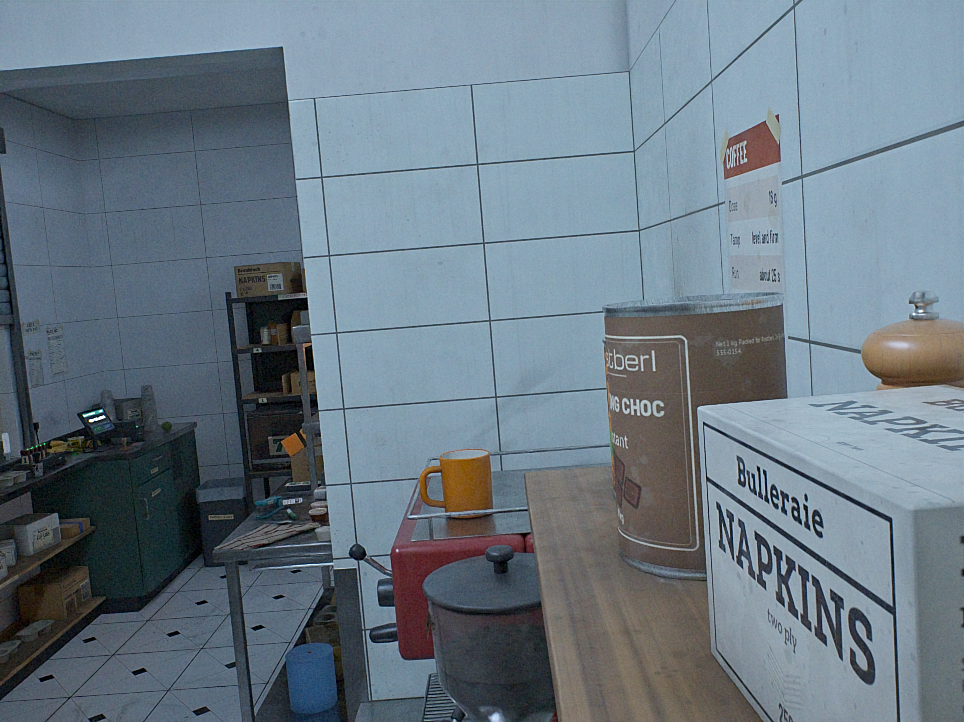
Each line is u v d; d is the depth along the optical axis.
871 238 0.662
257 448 5.634
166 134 5.880
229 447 6.069
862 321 0.690
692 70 1.175
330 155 1.689
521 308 1.711
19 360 4.875
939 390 0.366
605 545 0.550
